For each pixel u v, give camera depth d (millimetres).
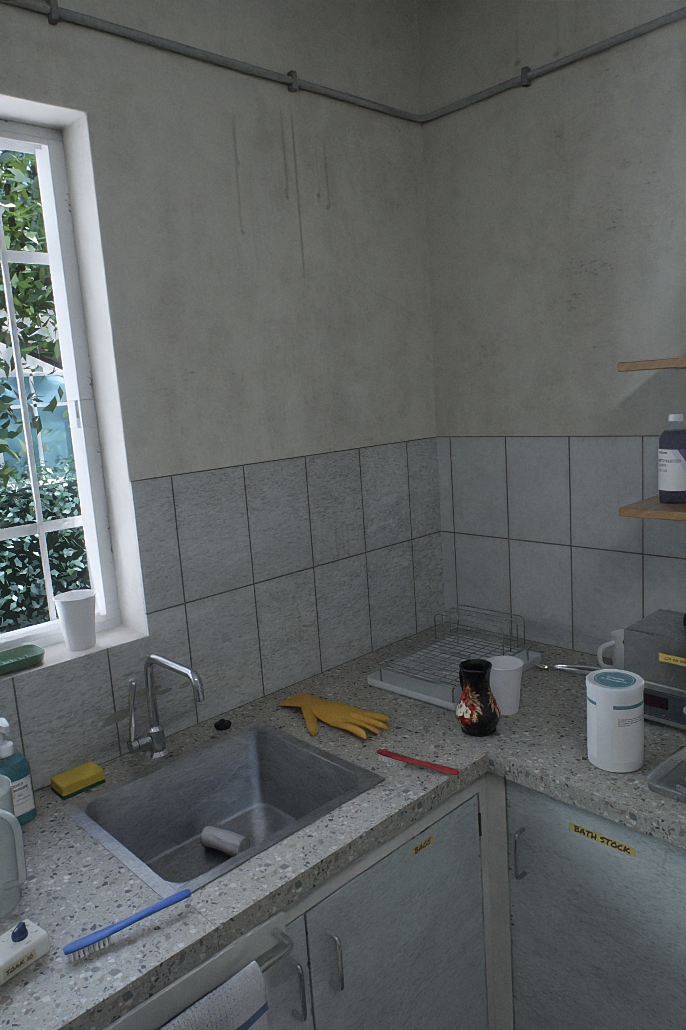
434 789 1419
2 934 1057
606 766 1430
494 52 1959
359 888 1322
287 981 1217
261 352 1829
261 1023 1066
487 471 2183
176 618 1708
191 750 1633
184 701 1739
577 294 1900
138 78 1560
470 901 1565
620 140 1760
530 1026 1593
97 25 1476
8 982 1007
